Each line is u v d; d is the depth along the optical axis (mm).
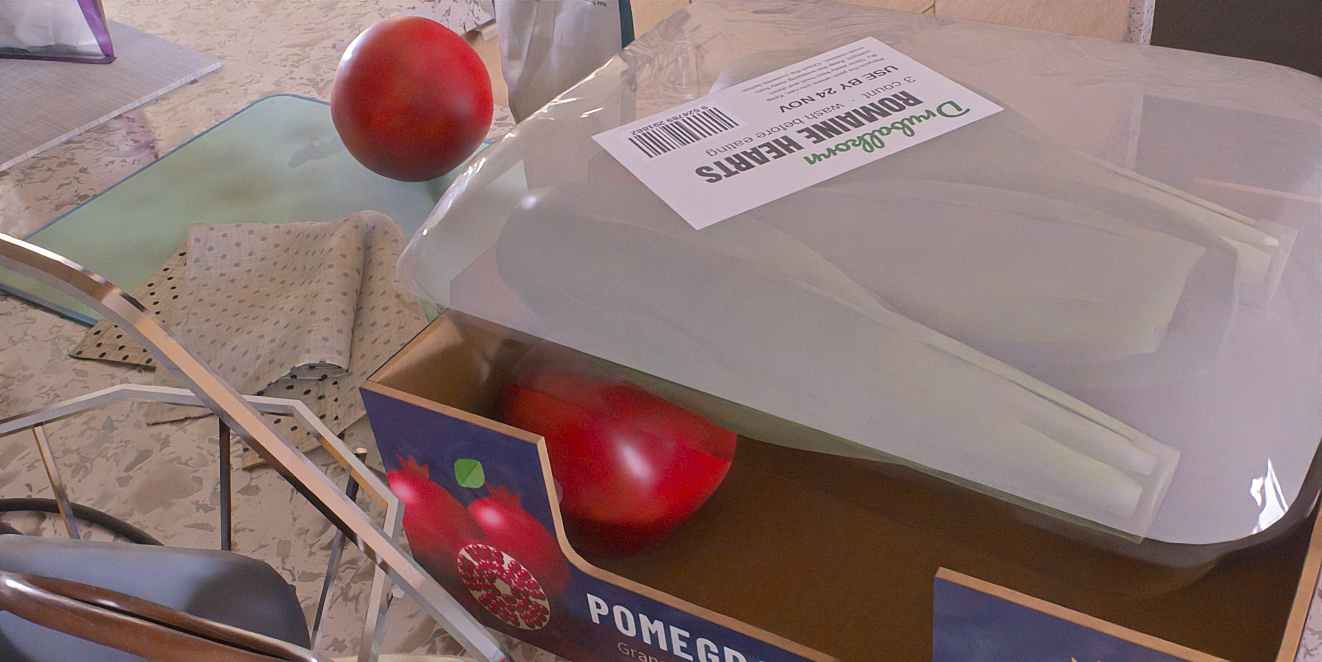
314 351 642
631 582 457
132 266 765
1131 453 374
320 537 573
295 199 808
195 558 267
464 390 516
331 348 646
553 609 488
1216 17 2898
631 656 478
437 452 467
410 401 458
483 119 775
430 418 456
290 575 556
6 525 587
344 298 677
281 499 595
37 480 625
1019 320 415
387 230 735
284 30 1028
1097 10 2086
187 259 753
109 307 186
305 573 556
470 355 514
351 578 551
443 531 496
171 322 709
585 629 484
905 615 497
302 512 587
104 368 692
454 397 511
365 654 235
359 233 714
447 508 485
